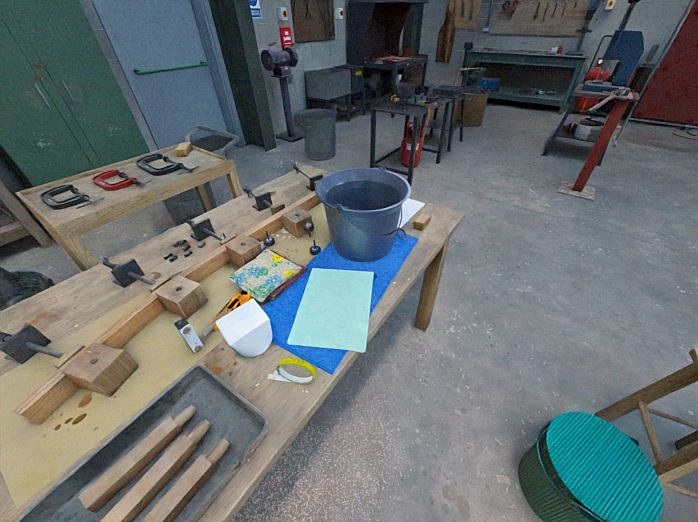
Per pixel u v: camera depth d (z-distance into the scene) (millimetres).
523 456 1224
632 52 3122
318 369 719
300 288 923
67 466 567
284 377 685
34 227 2268
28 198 1355
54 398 641
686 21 3319
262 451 585
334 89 4514
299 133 4503
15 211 2154
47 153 2284
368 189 1103
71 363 653
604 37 4919
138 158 1695
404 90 2761
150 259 1045
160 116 3347
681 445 1240
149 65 3098
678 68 3532
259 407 651
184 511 514
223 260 1005
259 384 691
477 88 4549
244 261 969
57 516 509
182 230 1184
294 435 626
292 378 692
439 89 3734
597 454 958
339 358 737
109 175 1515
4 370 721
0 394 675
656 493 881
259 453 583
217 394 671
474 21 5850
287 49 3850
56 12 2069
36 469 564
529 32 5475
